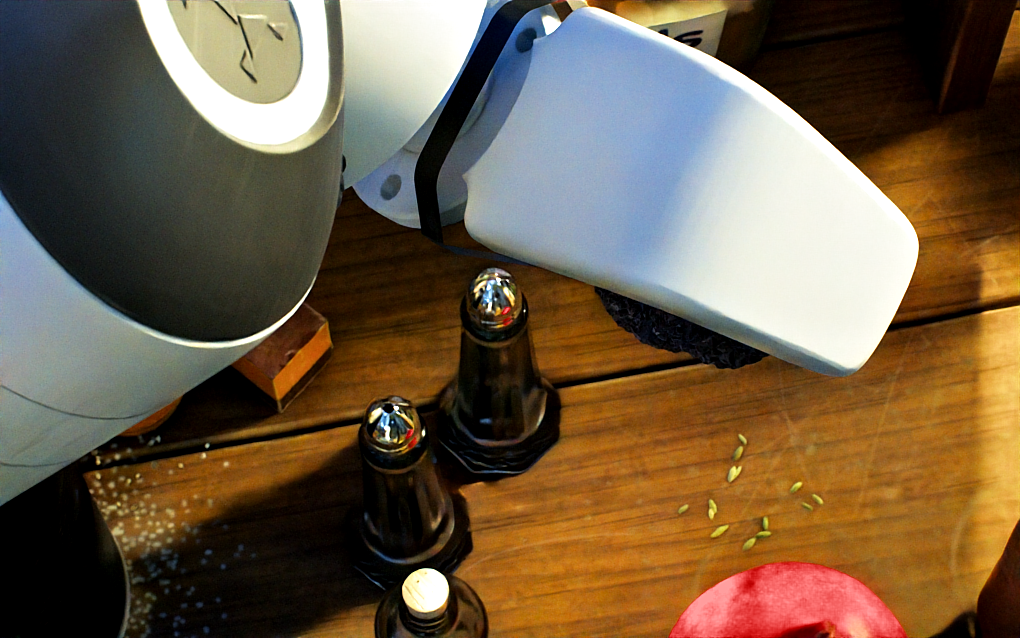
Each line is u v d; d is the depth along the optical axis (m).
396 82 0.446
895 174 0.910
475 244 0.898
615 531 0.843
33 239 0.319
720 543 0.840
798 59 0.935
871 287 0.473
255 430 0.864
